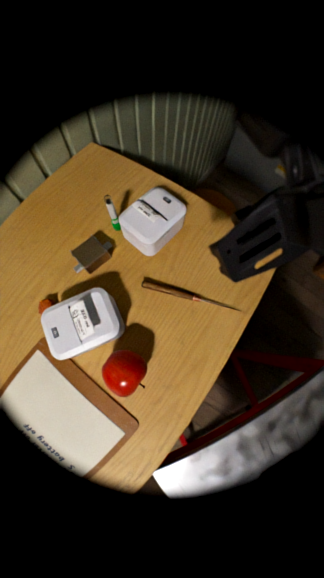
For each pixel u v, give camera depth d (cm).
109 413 27.1
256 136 10.1
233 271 15.6
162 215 30.7
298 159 10.0
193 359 30.4
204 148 108.1
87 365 28.9
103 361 29.3
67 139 35.9
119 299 31.9
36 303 30.6
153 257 34.2
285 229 14.4
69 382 27.6
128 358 24.4
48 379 27.4
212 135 104.7
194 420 105.7
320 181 9.9
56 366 28.1
